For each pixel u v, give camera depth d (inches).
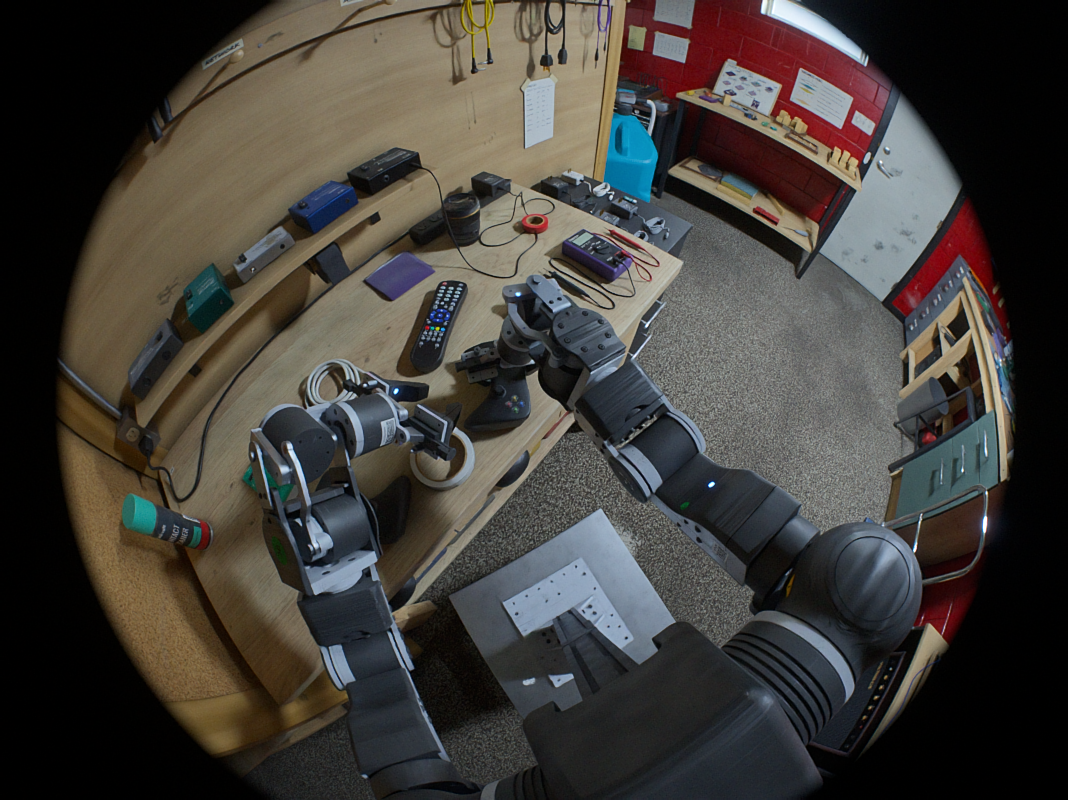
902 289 68.18
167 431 19.90
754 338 68.17
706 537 9.65
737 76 60.48
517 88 28.77
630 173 69.39
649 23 62.25
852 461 54.78
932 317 55.86
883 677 22.07
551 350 13.47
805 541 7.25
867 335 70.84
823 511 50.62
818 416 59.54
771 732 3.20
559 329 13.19
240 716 10.09
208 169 13.12
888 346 69.61
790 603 6.14
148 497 17.49
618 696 6.51
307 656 14.96
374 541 11.52
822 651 4.60
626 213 39.21
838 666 4.19
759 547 7.84
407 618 33.34
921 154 35.70
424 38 17.86
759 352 66.46
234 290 17.71
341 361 23.59
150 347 14.11
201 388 21.76
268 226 20.00
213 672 11.50
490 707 38.56
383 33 15.24
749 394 61.75
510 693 26.07
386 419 12.74
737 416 59.60
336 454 11.96
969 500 24.58
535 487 54.01
